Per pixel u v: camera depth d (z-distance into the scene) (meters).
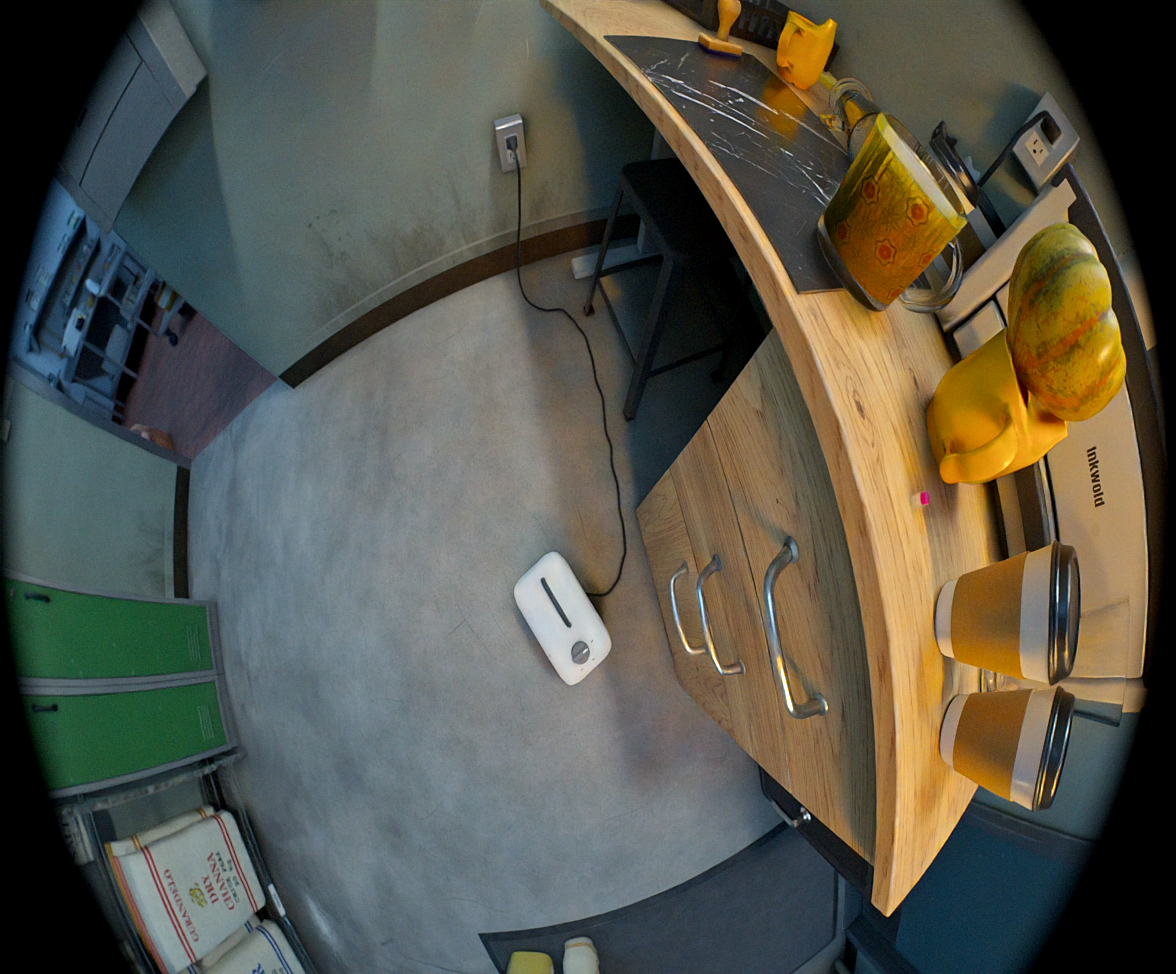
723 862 0.690
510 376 0.958
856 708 0.174
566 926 0.647
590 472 0.907
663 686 0.805
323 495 0.886
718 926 0.629
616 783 0.754
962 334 0.142
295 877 0.590
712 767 0.759
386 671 0.796
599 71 0.526
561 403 0.943
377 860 0.665
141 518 0.532
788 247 0.167
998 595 0.074
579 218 0.933
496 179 0.722
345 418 0.935
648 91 0.211
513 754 0.767
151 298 1.273
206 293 0.437
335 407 0.943
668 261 0.518
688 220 0.510
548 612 0.626
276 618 0.803
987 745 0.064
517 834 0.719
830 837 0.401
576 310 1.003
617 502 0.893
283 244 0.531
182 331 1.099
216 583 0.806
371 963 0.538
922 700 0.117
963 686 0.115
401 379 0.958
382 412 0.938
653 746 0.774
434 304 1.012
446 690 0.794
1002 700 0.066
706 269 1.051
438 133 0.544
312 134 0.372
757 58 0.262
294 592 0.824
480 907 0.656
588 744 0.776
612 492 0.898
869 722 0.158
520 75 0.492
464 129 0.564
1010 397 0.070
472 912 0.649
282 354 0.807
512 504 0.889
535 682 0.806
